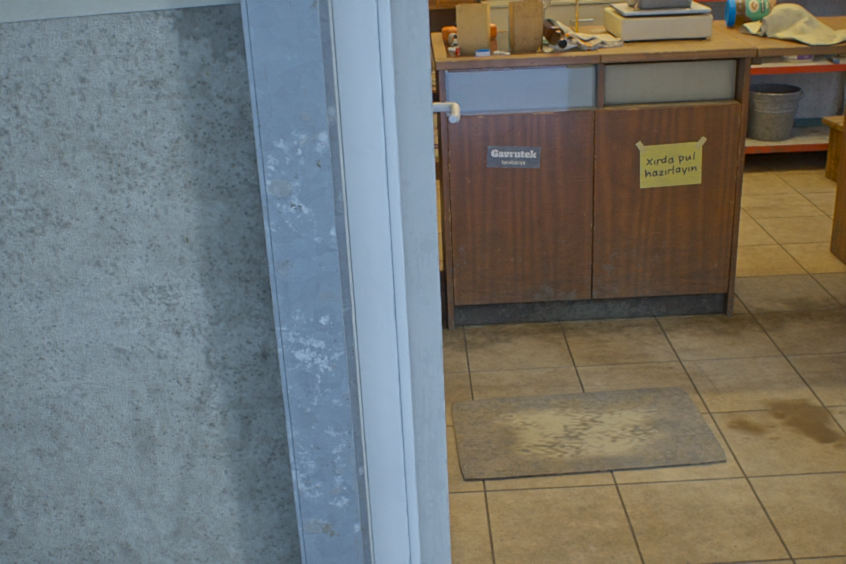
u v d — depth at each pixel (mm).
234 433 927
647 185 3256
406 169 1155
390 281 1105
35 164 827
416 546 1244
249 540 971
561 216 3290
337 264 765
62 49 793
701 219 3305
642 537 2320
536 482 2552
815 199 4603
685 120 3179
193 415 919
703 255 3353
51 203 840
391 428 1174
